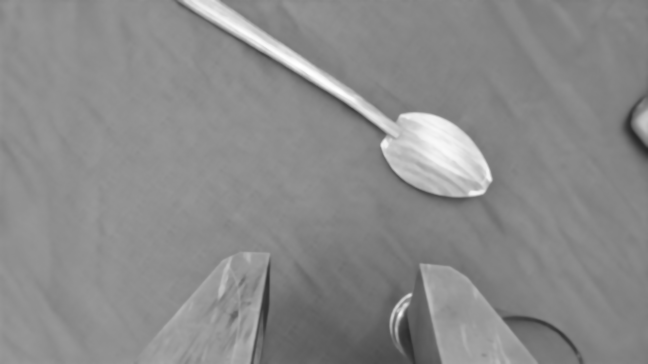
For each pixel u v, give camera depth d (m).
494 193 0.328
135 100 0.321
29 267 0.302
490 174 0.330
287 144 0.323
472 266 0.320
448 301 0.141
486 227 0.325
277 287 0.310
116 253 0.306
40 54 0.321
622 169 0.336
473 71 0.339
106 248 0.306
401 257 0.318
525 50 0.344
